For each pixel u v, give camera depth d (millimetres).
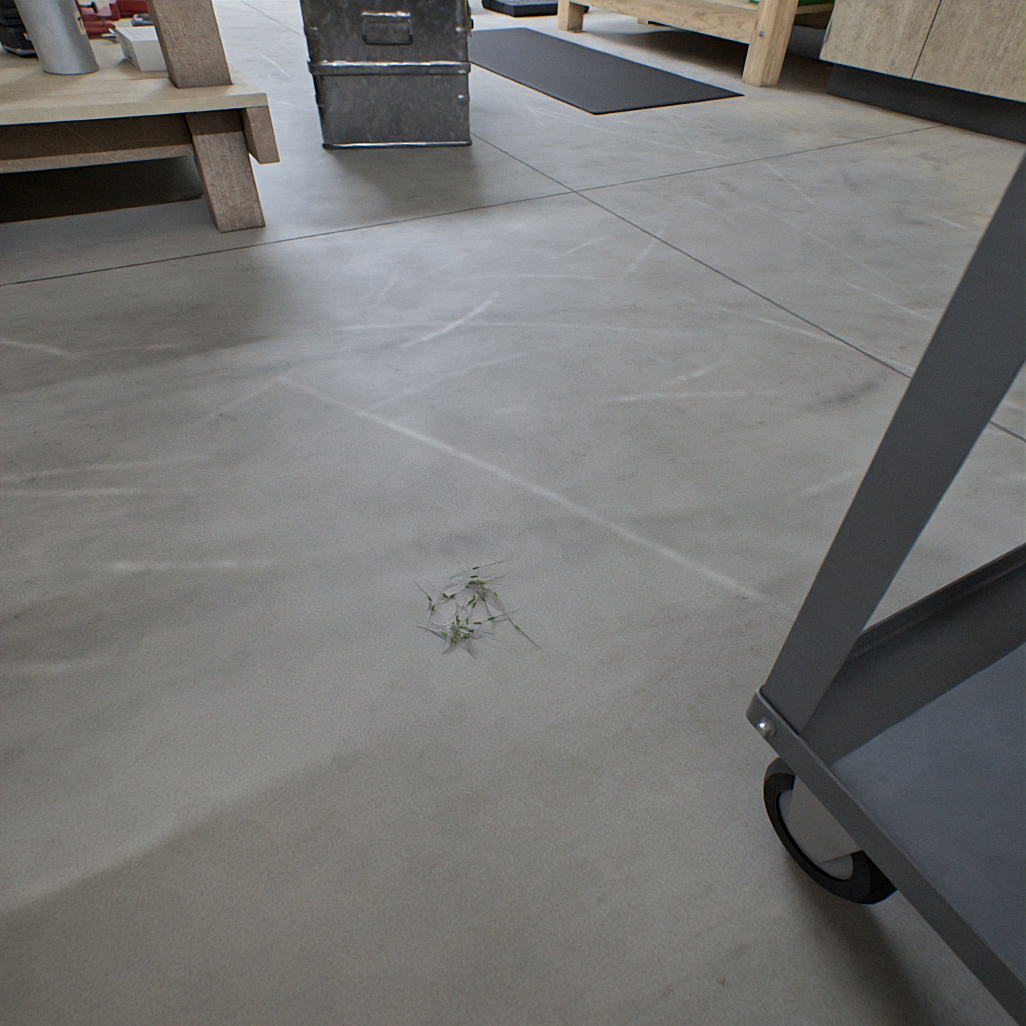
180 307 1101
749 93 2314
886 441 282
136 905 466
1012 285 224
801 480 812
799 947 455
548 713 577
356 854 491
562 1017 424
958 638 480
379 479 797
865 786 399
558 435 868
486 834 503
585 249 1312
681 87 2348
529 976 439
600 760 547
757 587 686
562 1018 424
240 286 1162
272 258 1249
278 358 992
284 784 528
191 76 1161
